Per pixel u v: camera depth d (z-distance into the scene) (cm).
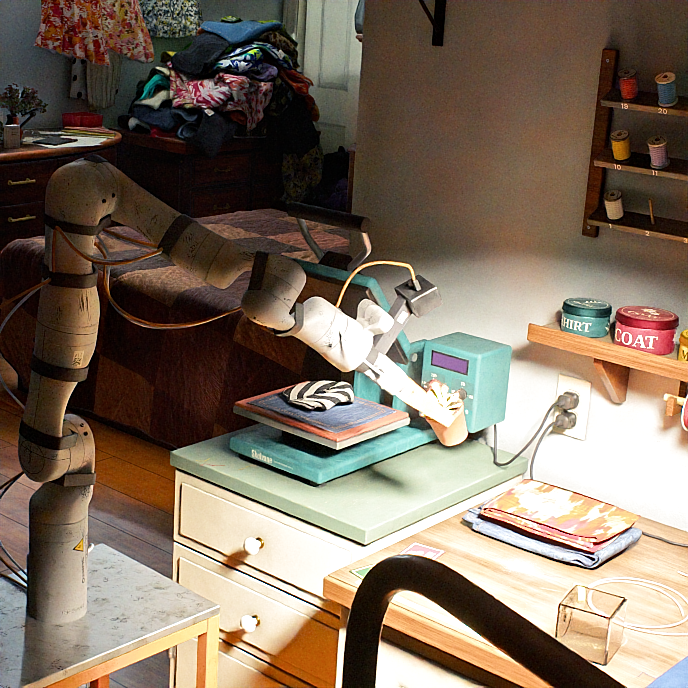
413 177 265.5
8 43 635.0
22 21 638.3
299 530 230.4
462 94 254.5
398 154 266.9
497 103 249.7
